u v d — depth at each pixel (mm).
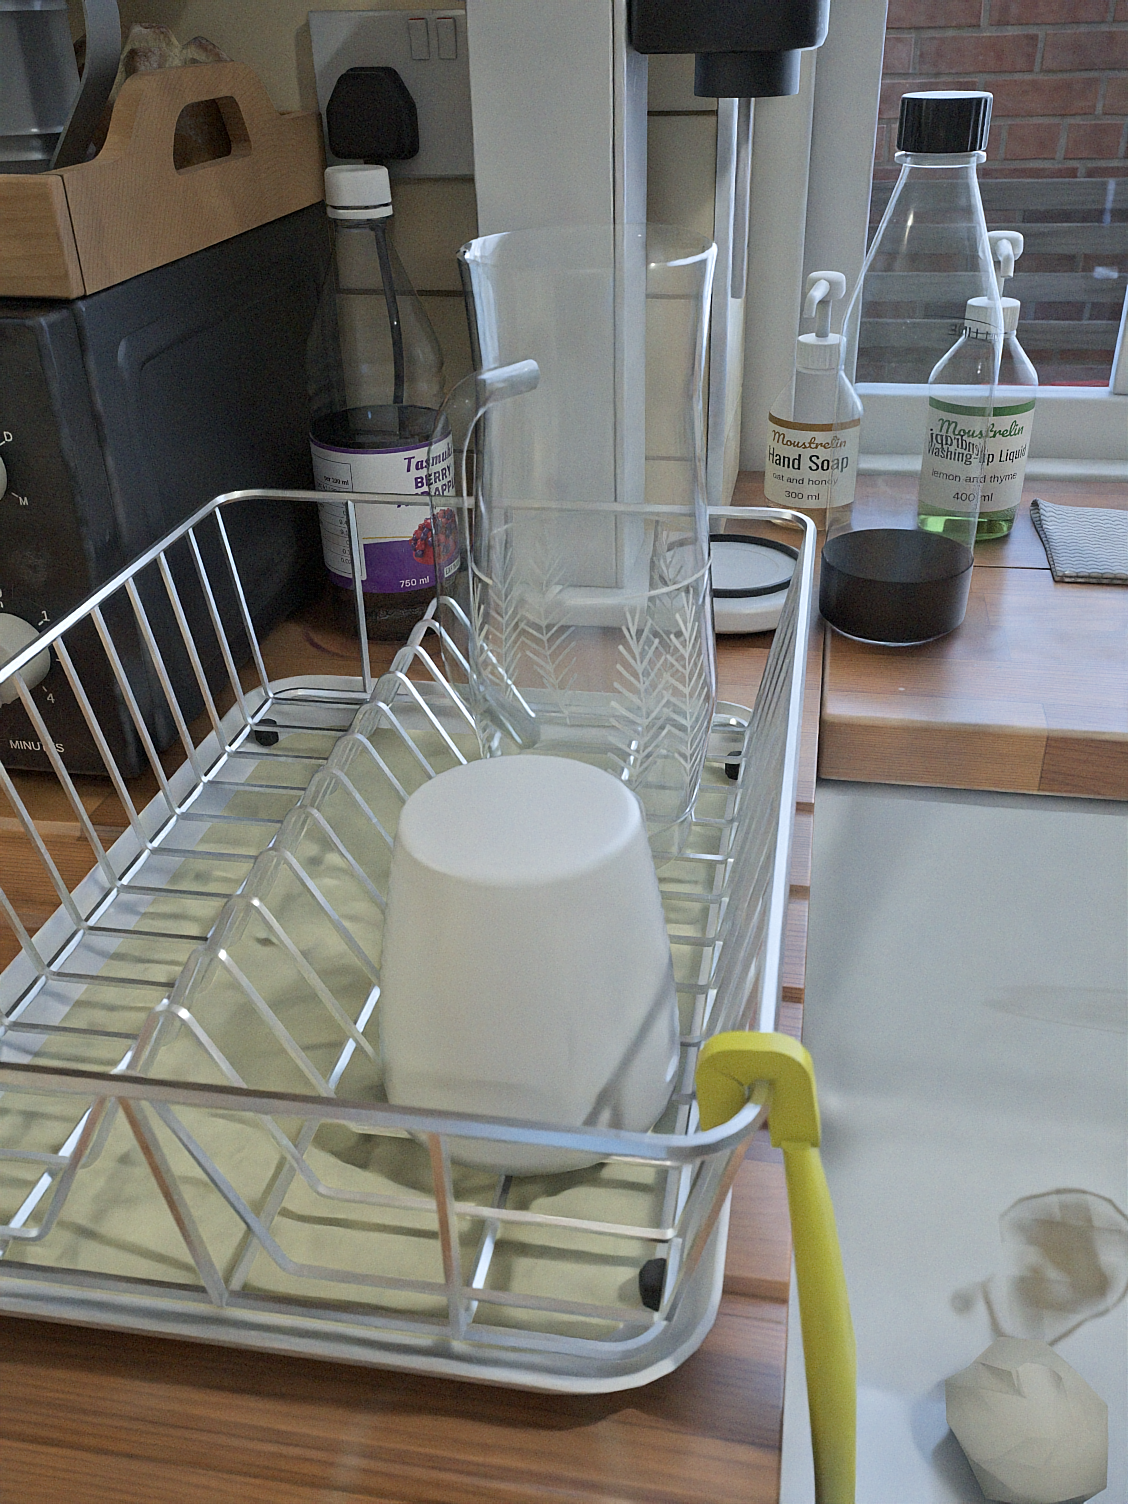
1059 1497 592
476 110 692
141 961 536
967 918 761
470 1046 396
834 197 998
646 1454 358
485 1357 377
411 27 773
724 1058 306
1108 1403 659
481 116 693
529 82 681
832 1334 330
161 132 610
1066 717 702
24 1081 315
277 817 626
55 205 536
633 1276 401
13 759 644
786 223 975
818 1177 319
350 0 785
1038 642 781
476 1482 357
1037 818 723
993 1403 604
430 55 781
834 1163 790
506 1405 371
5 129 625
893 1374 673
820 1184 321
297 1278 403
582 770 427
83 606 553
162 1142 452
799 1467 631
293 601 807
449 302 857
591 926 387
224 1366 383
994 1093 812
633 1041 408
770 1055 303
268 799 640
